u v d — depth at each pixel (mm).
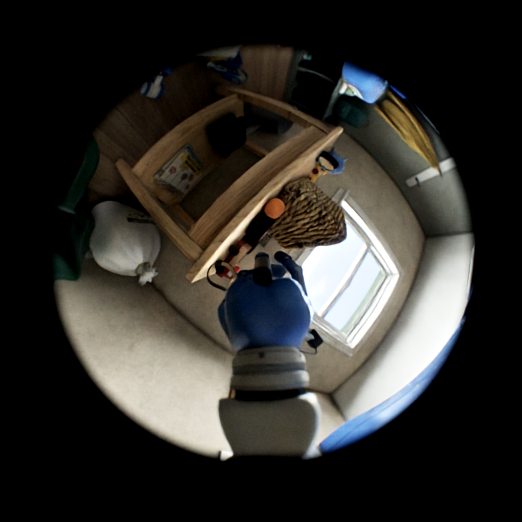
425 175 506
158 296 679
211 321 740
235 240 358
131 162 359
